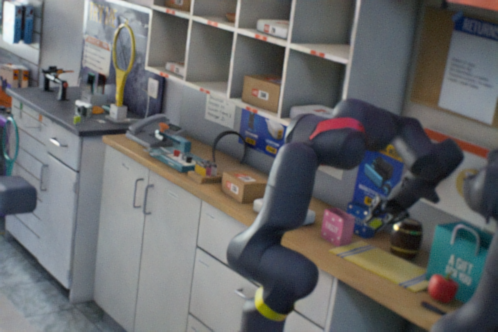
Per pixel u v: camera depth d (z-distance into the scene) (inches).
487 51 98.23
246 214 115.07
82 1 185.92
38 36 204.93
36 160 171.09
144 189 134.50
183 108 153.78
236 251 80.59
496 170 64.60
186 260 128.12
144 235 138.24
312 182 77.66
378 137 81.52
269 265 77.74
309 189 77.49
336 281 100.71
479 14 99.41
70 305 160.76
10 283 167.16
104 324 154.81
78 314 157.54
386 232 113.60
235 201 119.93
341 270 99.23
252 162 137.65
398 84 108.98
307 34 113.82
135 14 165.69
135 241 140.83
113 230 147.07
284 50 128.02
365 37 103.31
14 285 166.49
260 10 123.40
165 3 140.47
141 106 165.76
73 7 189.78
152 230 136.02
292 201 77.00
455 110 102.75
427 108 107.07
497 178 64.08
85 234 158.75
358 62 103.81
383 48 105.60
